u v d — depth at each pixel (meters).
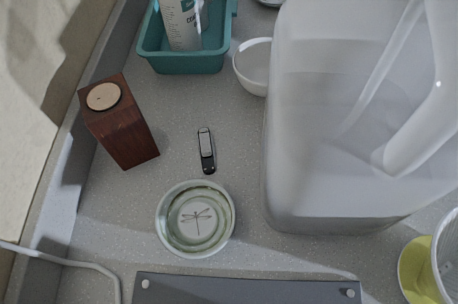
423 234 0.344
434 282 0.233
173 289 0.313
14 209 0.272
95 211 0.363
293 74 0.190
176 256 0.336
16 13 0.256
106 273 0.319
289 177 0.211
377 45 0.159
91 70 0.388
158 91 0.457
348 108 0.181
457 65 0.117
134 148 0.360
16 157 0.274
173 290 0.313
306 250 0.338
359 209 0.243
